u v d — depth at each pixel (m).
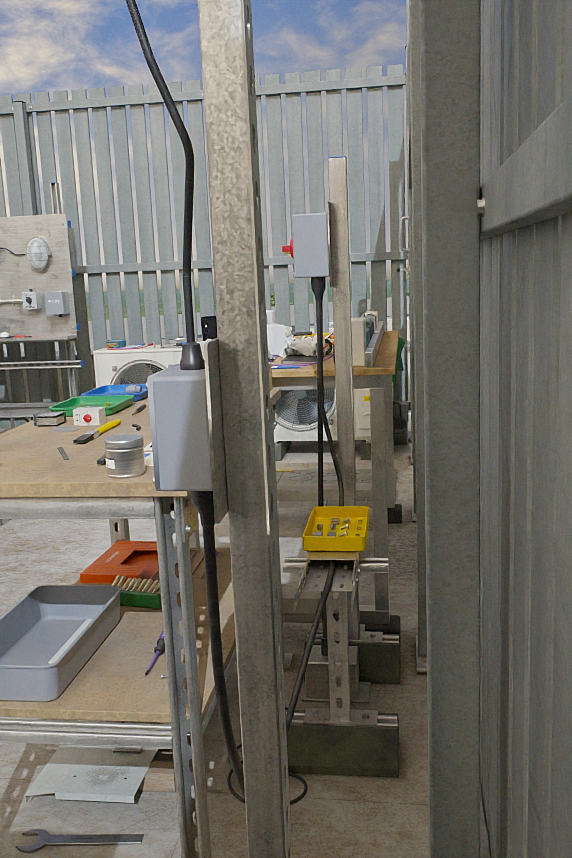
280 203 4.992
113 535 2.250
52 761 1.791
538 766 0.730
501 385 0.993
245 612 0.825
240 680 0.840
